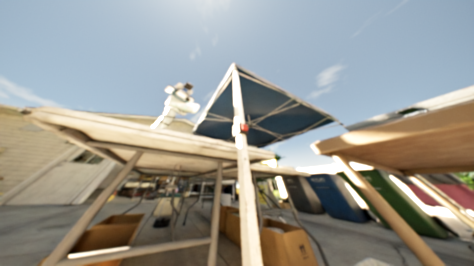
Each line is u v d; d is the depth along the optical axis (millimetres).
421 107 245
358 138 223
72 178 2557
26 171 2292
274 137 3106
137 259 715
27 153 2461
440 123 156
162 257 743
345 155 347
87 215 234
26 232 1025
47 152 2611
